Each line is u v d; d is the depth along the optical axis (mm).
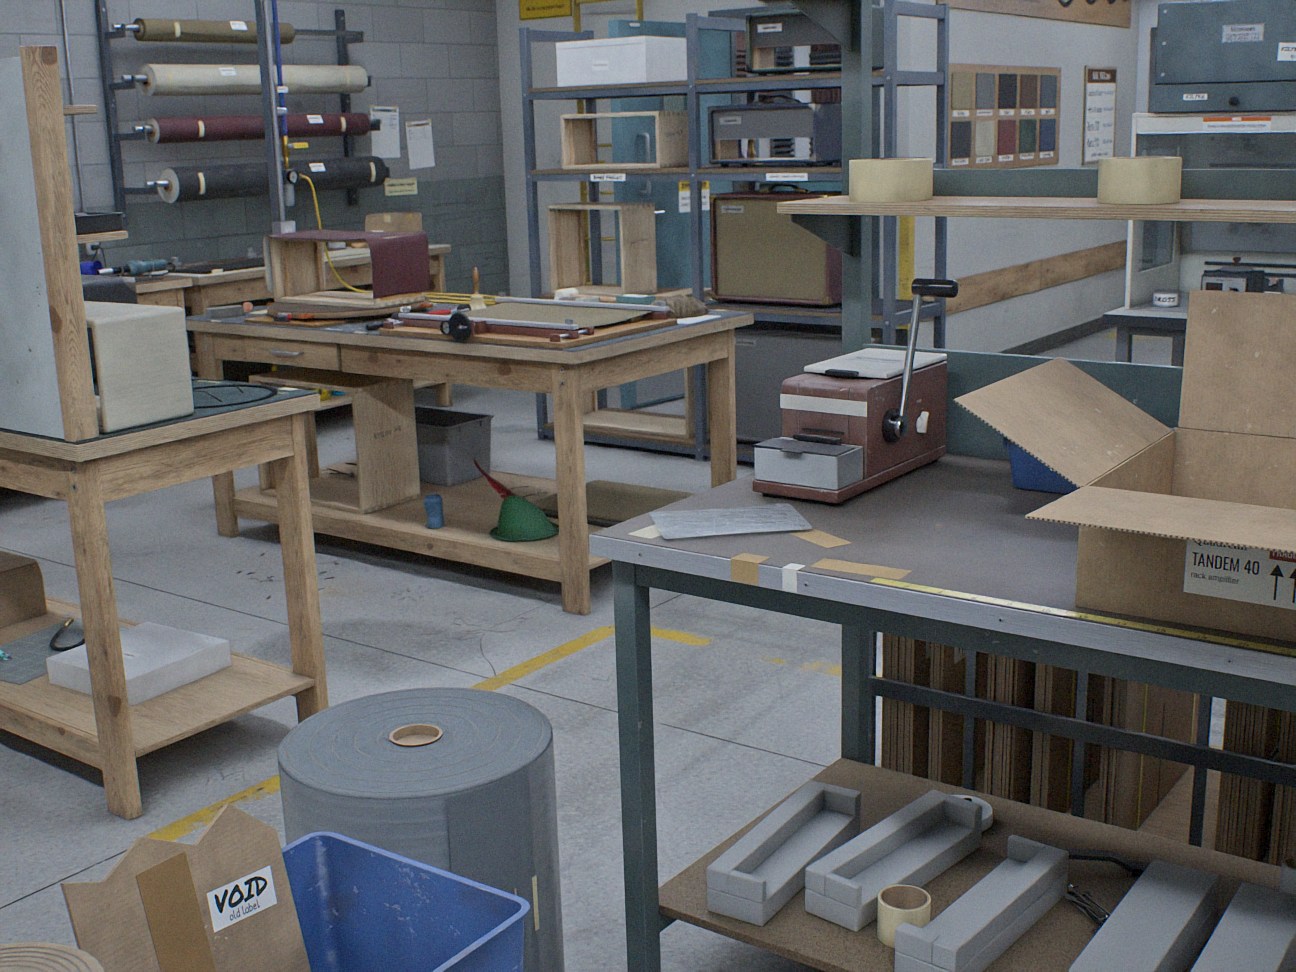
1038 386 2158
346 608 4836
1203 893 2349
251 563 5377
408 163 8729
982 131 8378
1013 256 8989
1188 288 5044
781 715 3858
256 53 7748
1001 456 2784
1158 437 2181
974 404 2002
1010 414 2023
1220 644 1791
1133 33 10268
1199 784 2802
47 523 6031
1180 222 4997
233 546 5608
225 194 7274
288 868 1902
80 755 3470
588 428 7182
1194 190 2468
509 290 9583
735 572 2207
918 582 2066
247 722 3916
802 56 11985
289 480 3668
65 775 3612
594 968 2720
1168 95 4427
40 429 3189
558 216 7125
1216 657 1794
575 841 3211
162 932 1729
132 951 1695
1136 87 10438
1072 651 1960
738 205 6456
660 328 4842
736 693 4017
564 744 3720
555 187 9185
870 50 2809
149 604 4936
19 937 2869
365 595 4966
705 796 3407
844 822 2758
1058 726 2938
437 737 2254
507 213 9464
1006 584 2045
